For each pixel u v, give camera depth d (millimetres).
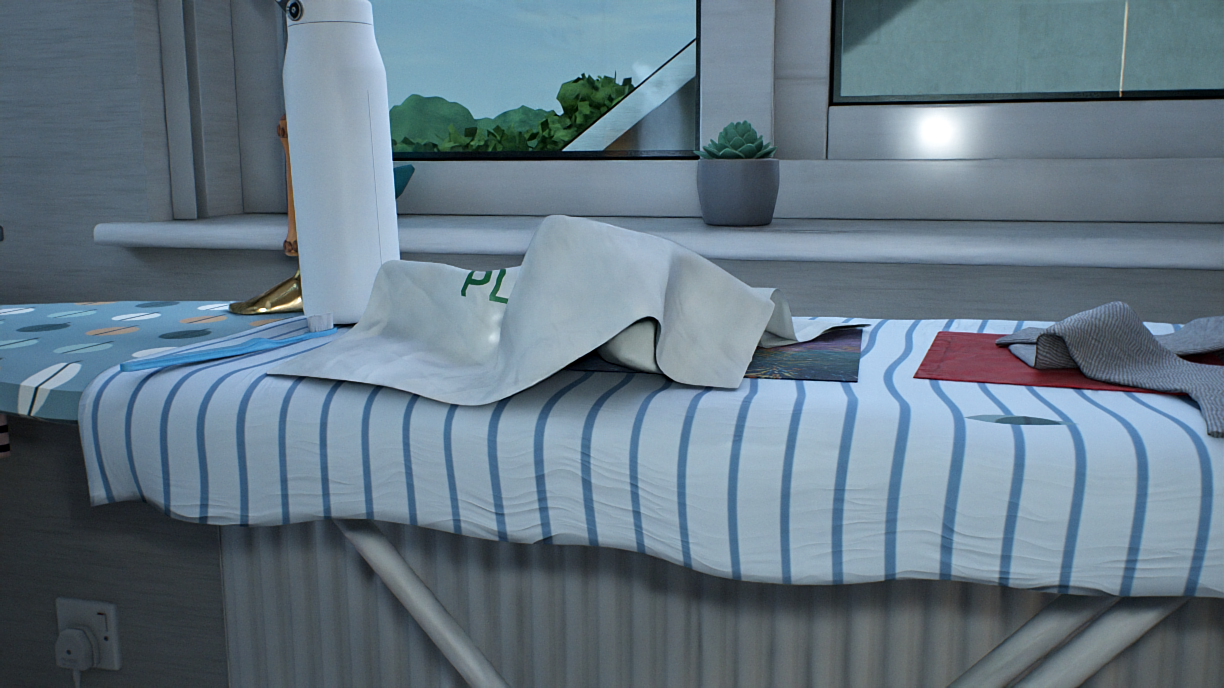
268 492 589
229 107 1349
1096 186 1106
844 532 511
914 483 497
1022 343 688
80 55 1206
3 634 1377
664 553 537
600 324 544
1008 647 709
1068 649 636
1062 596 698
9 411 650
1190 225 1060
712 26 1185
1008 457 490
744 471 519
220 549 1153
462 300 656
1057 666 636
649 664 1034
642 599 1025
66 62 1213
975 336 734
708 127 1204
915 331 760
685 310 594
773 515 519
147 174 1212
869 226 1077
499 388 569
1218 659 897
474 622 1079
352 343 659
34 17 1215
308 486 582
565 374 624
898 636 963
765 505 519
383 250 796
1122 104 1104
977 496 489
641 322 614
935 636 954
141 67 1196
